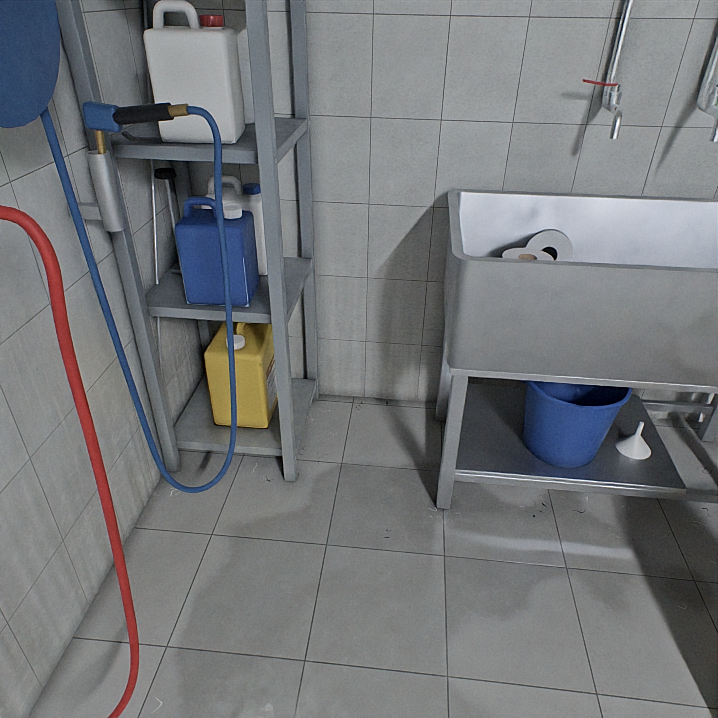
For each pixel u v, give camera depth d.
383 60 1.565
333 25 1.532
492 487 1.813
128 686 1.042
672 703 1.282
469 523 1.690
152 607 1.450
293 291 1.649
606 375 1.399
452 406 1.521
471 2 1.475
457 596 1.489
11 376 1.103
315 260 1.906
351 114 1.647
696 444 2.003
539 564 1.576
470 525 1.684
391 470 1.868
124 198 1.479
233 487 1.794
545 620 1.438
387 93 1.608
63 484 1.297
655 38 1.480
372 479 1.832
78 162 1.272
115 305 1.469
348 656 1.352
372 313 1.994
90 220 1.332
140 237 1.578
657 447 1.753
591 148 1.635
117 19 1.397
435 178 1.722
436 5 1.486
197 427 1.878
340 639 1.387
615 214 1.668
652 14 1.454
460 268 1.298
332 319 2.023
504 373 1.430
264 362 1.758
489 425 1.825
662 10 1.447
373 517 1.702
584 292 1.287
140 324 1.548
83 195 1.298
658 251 1.715
